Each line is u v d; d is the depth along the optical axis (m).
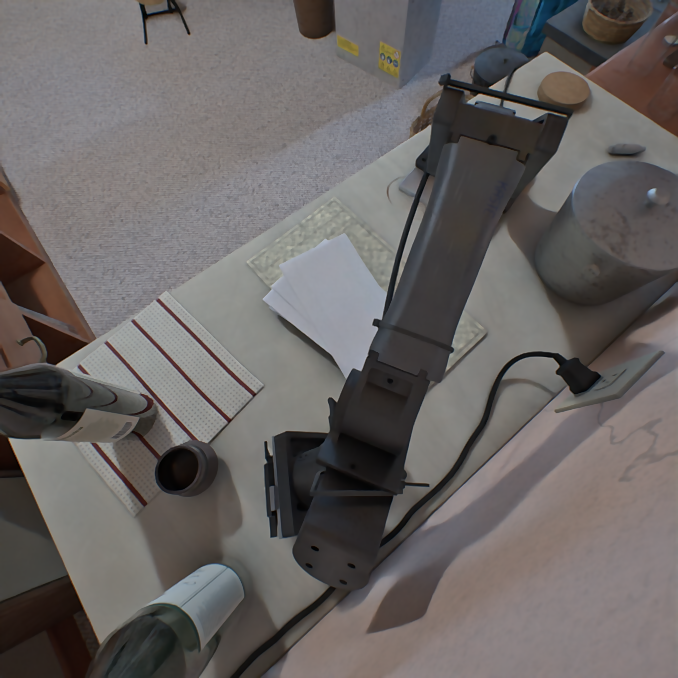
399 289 0.269
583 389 0.417
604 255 0.453
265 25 2.209
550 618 0.174
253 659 0.415
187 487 0.430
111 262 1.631
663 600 0.140
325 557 0.260
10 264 1.431
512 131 0.244
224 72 2.065
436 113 0.249
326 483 0.280
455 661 0.198
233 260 0.611
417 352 0.261
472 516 0.363
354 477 0.277
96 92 2.021
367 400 0.268
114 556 0.459
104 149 1.871
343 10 1.855
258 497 0.481
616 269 0.461
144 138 1.894
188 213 1.721
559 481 0.290
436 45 2.123
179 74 2.064
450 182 0.254
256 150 1.855
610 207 0.460
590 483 0.253
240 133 1.898
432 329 0.261
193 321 0.570
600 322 0.562
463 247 0.255
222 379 0.537
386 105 1.956
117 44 2.164
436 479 0.486
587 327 0.560
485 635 0.198
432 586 0.295
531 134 0.242
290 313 0.538
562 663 0.149
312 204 0.649
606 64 0.929
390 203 0.648
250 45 2.145
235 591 0.391
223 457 0.500
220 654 0.423
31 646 1.018
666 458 0.214
